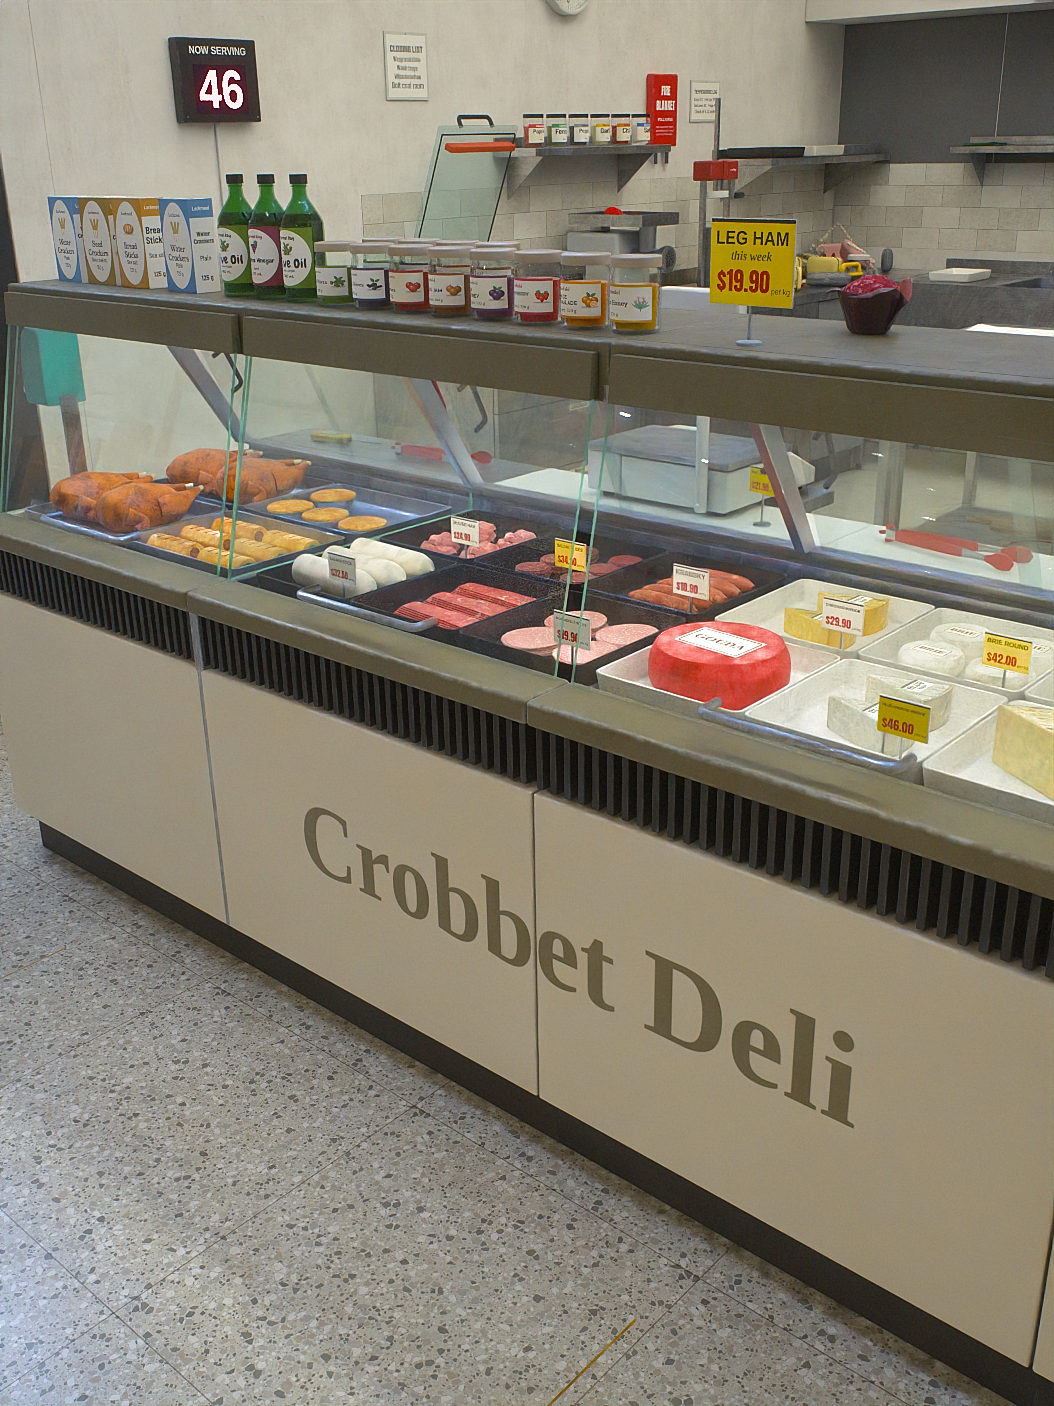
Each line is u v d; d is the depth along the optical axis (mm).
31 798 3157
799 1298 1976
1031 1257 1657
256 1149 2292
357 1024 2601
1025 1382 1781
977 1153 1665
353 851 2358
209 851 2686
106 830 2953
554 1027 2135
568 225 5717
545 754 1984
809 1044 1793
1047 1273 1669
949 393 1574
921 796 1641
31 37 3874
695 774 1773
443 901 2229
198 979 2764
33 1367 1891
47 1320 1966
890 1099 1731
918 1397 1818
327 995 2642
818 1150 1839
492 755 2069
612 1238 2091
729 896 1812
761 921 1787
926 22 6614
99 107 4073
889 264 6889
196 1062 2513
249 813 2546
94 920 2983
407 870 2269
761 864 1781
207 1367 1885
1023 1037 1574
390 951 2372
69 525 2731
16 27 3836
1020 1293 1684
